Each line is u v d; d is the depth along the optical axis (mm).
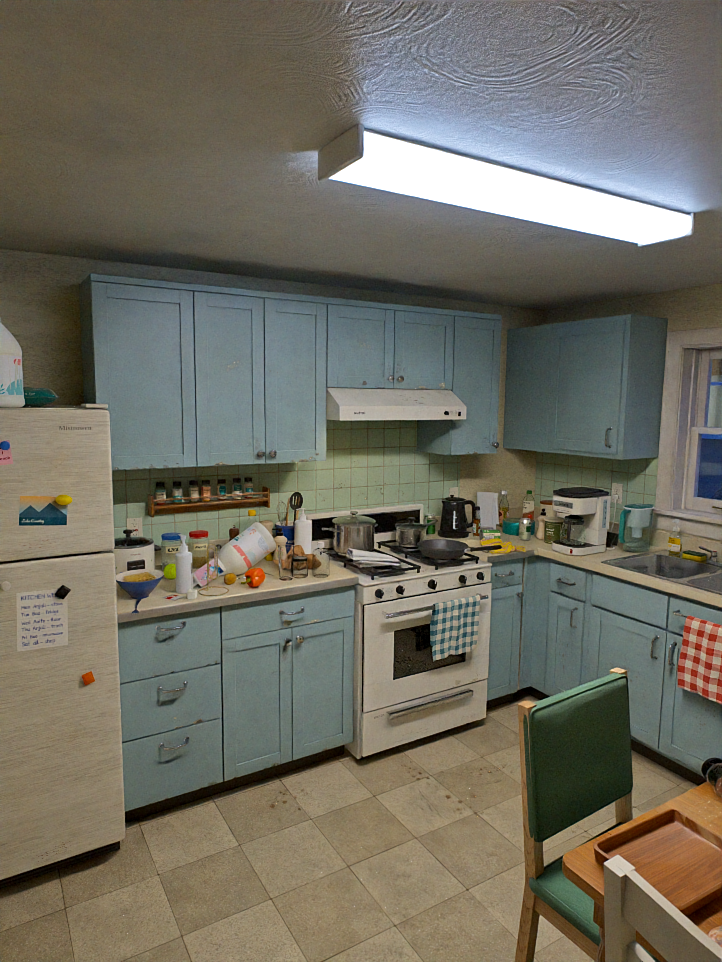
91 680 2187
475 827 2553
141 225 2196
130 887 2222
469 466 3951
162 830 2516
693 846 1361
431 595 3028
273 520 3309
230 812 2630
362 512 3471
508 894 2208
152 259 2738
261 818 2594
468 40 1046
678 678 2730
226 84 1201
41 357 2682
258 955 1957
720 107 1274
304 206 1959
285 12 975
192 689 2550
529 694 3712
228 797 2728
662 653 2856
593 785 1754
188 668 2532
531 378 3830
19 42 1065
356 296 3413
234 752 2677
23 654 2075
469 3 948
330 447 3433
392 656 2950
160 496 2942
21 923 2066
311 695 2848
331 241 2392
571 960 1950
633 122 1346
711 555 3139
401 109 1297
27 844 2148
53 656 2123
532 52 1080
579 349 3501
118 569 2691
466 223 2129
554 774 1659
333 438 3436
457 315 3373
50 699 2133
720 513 3300
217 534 3162
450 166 1494
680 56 1087
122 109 1310
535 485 4253
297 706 2808
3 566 2020
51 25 1015
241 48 1077
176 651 2499
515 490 4176
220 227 2211
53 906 2136
